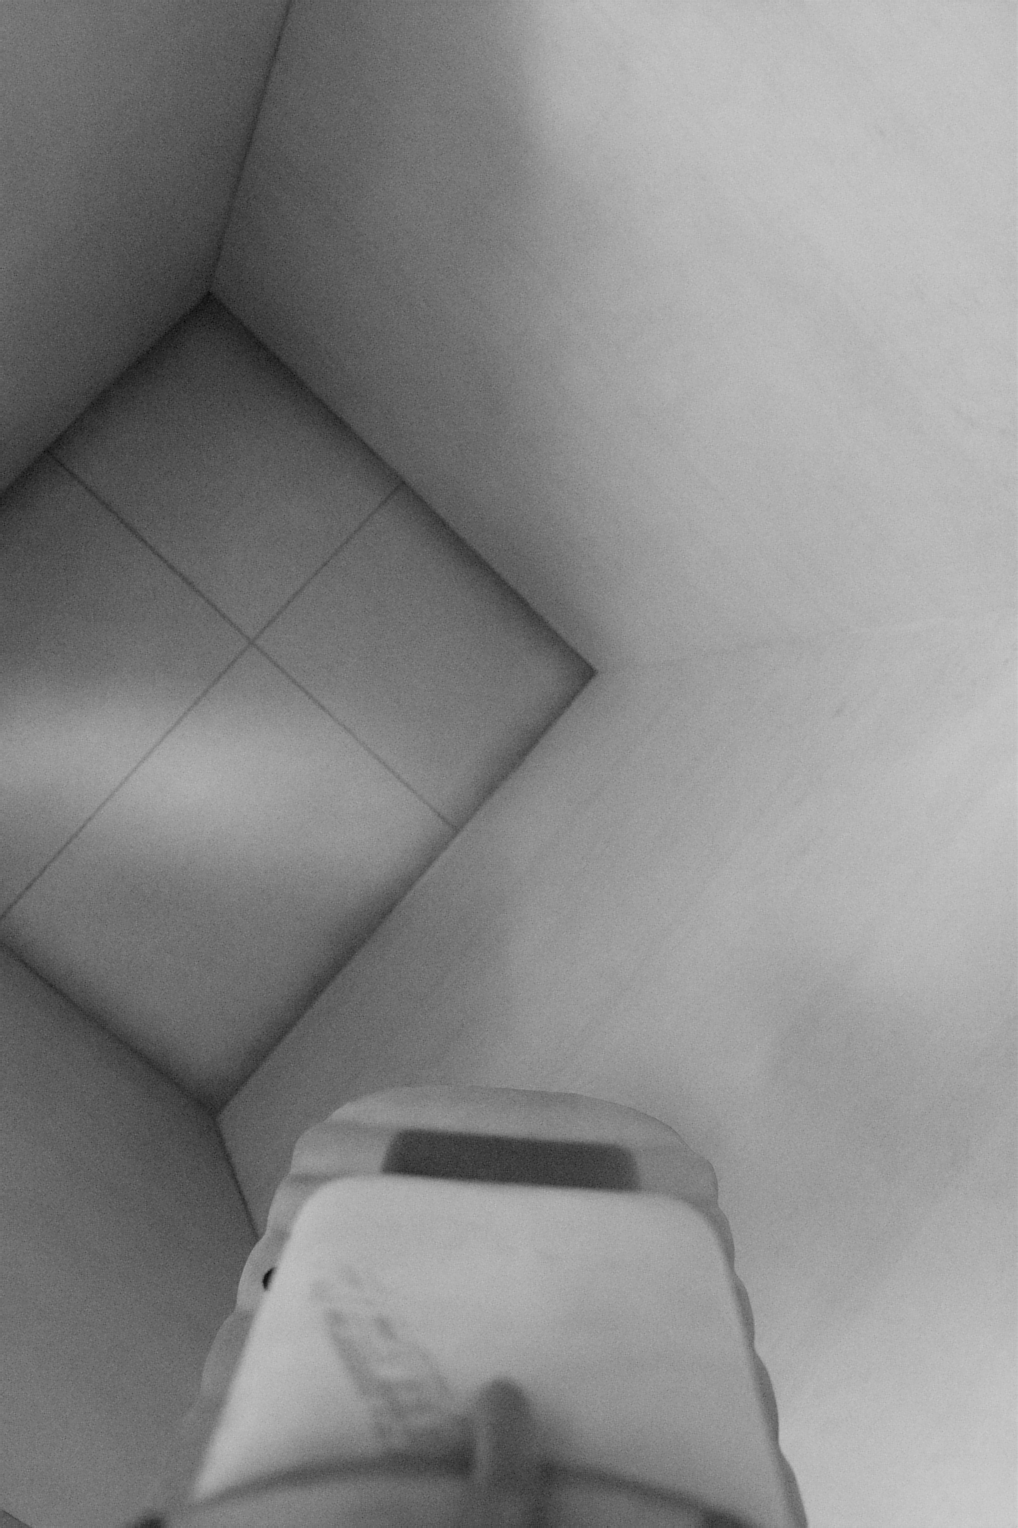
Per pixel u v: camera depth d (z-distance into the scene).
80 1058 0.991
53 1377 0.452
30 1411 0.414
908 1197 0.457
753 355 0.713
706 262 0.672
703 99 0.570
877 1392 0.399
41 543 1.167
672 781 0.958
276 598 1.243
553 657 1.341
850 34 0.483
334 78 0.761
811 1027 0.587
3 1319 0.464
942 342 0.596
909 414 0.659
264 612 1.239
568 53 0.605
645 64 0.576
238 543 1.229
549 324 0.840
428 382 1.049
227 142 0.853
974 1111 0.463
